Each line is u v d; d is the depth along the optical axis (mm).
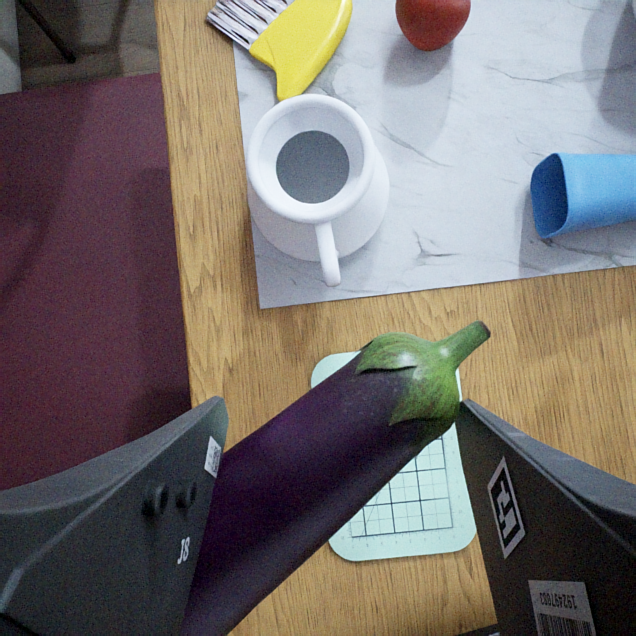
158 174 797
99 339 792
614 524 70
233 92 489
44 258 803
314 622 460
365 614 458
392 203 475
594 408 457
